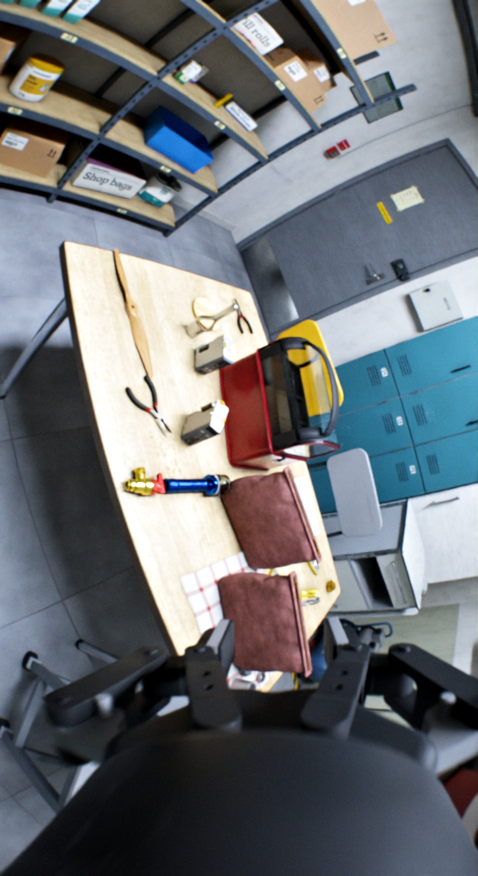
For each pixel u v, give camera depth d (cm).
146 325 70.4
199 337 84.2
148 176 186.1
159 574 57.3
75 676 96.0
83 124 95.5
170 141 129.0
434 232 192.2
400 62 104.7
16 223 117.1
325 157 204.1
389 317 225.0
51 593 101.4
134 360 65.5
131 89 110.2
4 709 70.9
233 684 61.0
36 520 105.3
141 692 11.1
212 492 69.5
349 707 6.5
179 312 80.4
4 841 37.2
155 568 57.0
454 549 178.5
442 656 171.4
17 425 107.9
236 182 167.6
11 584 91.1
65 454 121.4
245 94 132.9
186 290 84.9
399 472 192.6
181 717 7.4
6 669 78.1
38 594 97.5
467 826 7.0
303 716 6.4
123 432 59.5
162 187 168.2
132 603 125.8
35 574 99.1
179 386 74.1
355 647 11.1
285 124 163.9
